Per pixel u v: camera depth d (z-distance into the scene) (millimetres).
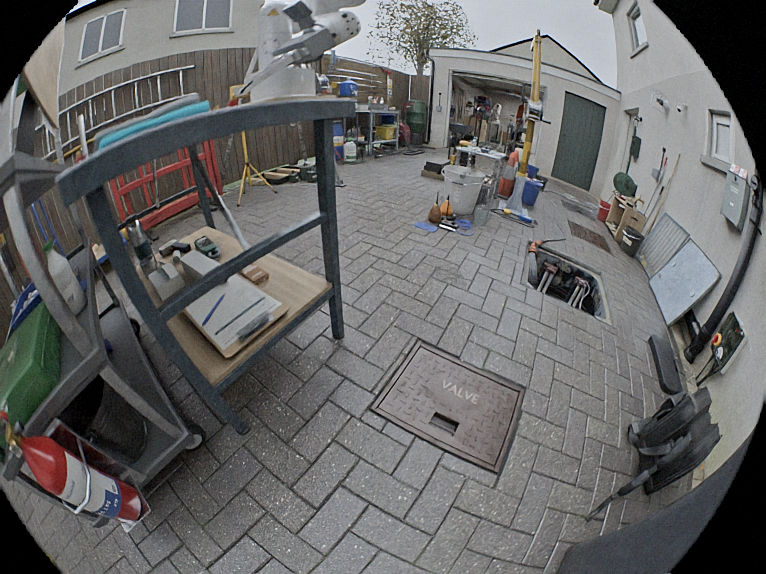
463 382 834
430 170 2785
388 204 2061
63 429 173
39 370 151
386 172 2936
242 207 2114
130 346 687
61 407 183
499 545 398
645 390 660
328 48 310
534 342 956
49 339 223
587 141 3262
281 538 442
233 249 979
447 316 1082
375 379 854
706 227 598
